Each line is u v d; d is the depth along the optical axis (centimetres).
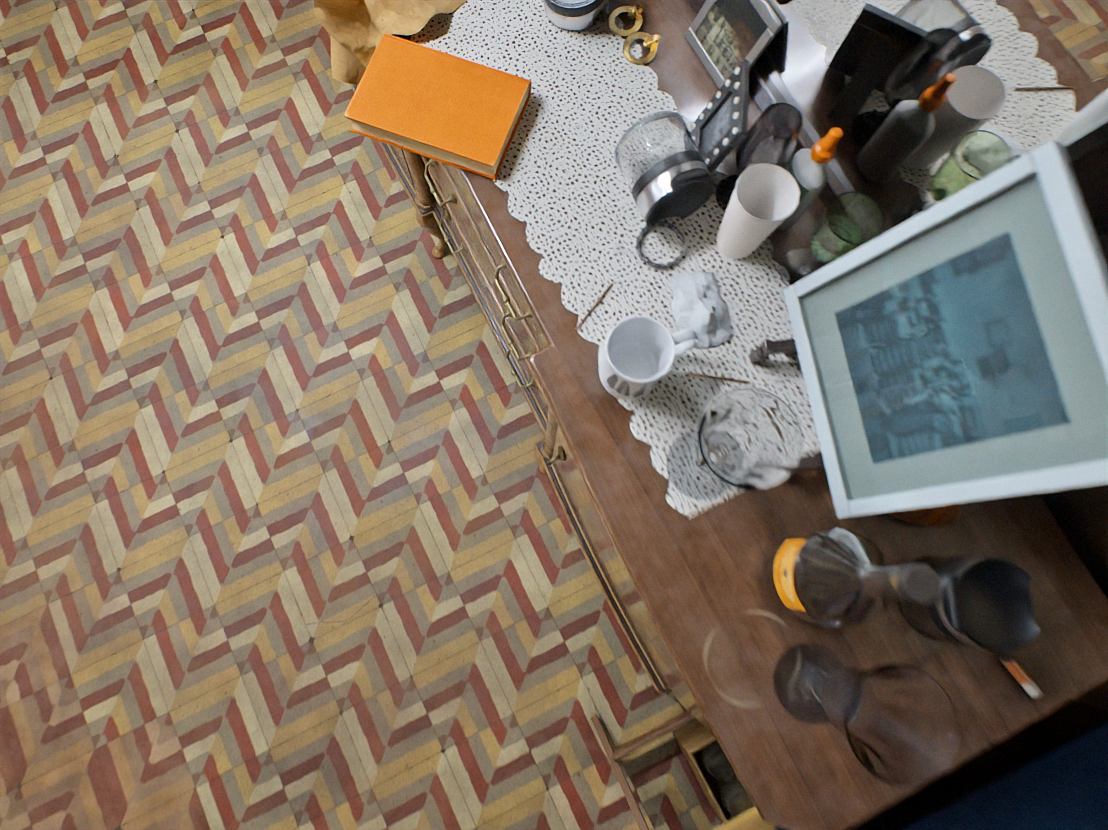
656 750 158.4
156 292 182.5
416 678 161.6
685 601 75.6
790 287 76.9
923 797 81.0
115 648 163.0
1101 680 73.9
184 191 189.0
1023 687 72.9
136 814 155.2
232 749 158.2
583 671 162.1
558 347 81.9
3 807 155.5
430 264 184.4
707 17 87.1
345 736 158.9
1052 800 71.3
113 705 160.2
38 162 190.8
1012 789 75.8
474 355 178.9
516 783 156.8
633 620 123.4
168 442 173.8
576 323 82.5
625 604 123.2
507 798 156.1
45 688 161.0
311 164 190.8
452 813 155.4
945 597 66.6
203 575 166.7
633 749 145.9
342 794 156.2
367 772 157.2
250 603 165.3
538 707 160.3
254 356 178.7
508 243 84.8
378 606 165.2
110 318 180.9
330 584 166.3
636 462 78.9
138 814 155.2
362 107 85.1
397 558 167.7
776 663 74.2
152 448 173.4
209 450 173.4
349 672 161.9
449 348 179.3
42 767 157.3
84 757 157.8
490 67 86.4
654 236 84.9
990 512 77.7
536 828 154.8
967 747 72.4
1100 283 50.0
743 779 71.8
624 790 139.4
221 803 155.8
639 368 80.5
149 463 172.6
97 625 164.1
